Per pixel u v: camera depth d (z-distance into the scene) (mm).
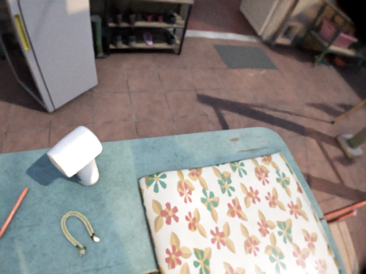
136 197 454
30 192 419
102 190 450
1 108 1370
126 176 477
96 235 400
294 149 1633
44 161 461
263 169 545
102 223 414
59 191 432
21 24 869
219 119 1658
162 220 414
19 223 383
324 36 2308
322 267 426
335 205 1415
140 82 1731
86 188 446
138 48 1987
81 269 363
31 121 1357
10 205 397
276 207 493
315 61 2426
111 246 394
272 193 512
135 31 1986
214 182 502
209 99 1763
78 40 1204
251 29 2706
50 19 973
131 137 1425
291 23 2331
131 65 1830
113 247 394
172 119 1575
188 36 2274
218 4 2999
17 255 353
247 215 471
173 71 1882
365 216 1410
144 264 387
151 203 434
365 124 2076
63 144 329
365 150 1828
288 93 2036
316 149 1683
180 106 1661
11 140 1258
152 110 1588
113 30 1772
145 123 1510
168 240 394
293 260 430
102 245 392
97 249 387
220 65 2067
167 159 519
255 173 535
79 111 1468
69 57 1236
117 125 1459
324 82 2341
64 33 1096
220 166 531
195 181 490
